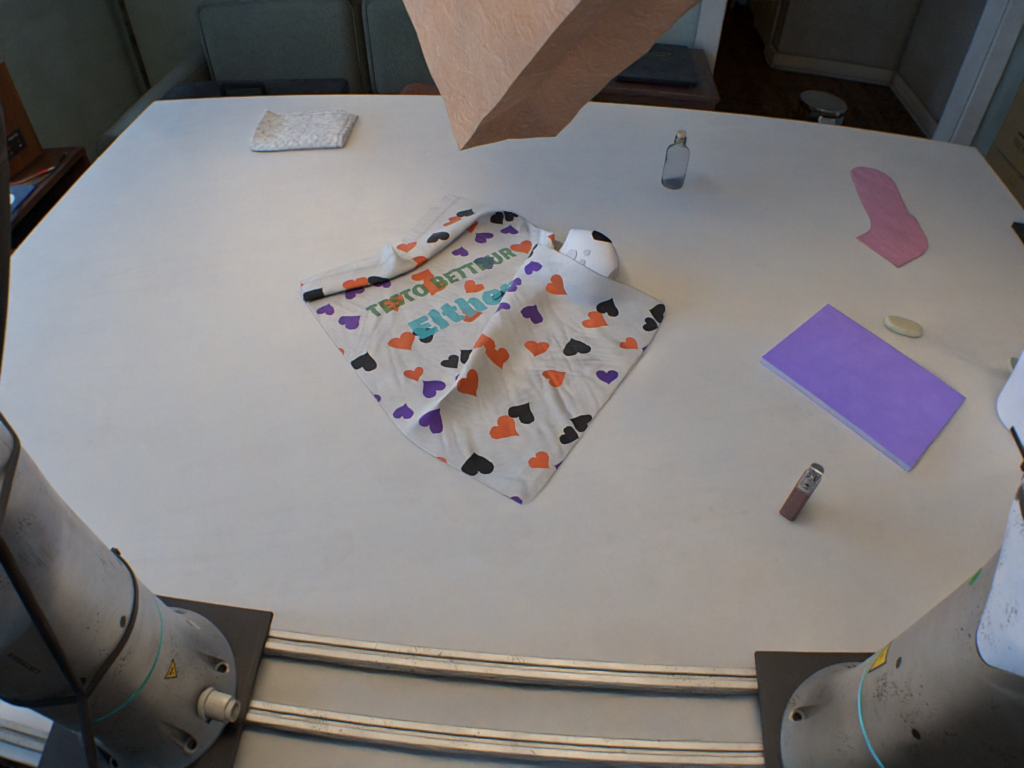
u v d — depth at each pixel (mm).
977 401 797
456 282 930
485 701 568
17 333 871
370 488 712
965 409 788
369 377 813
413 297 909
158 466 726
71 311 900
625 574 648
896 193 1117
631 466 732
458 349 845
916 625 391
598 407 785
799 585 638
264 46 1974
